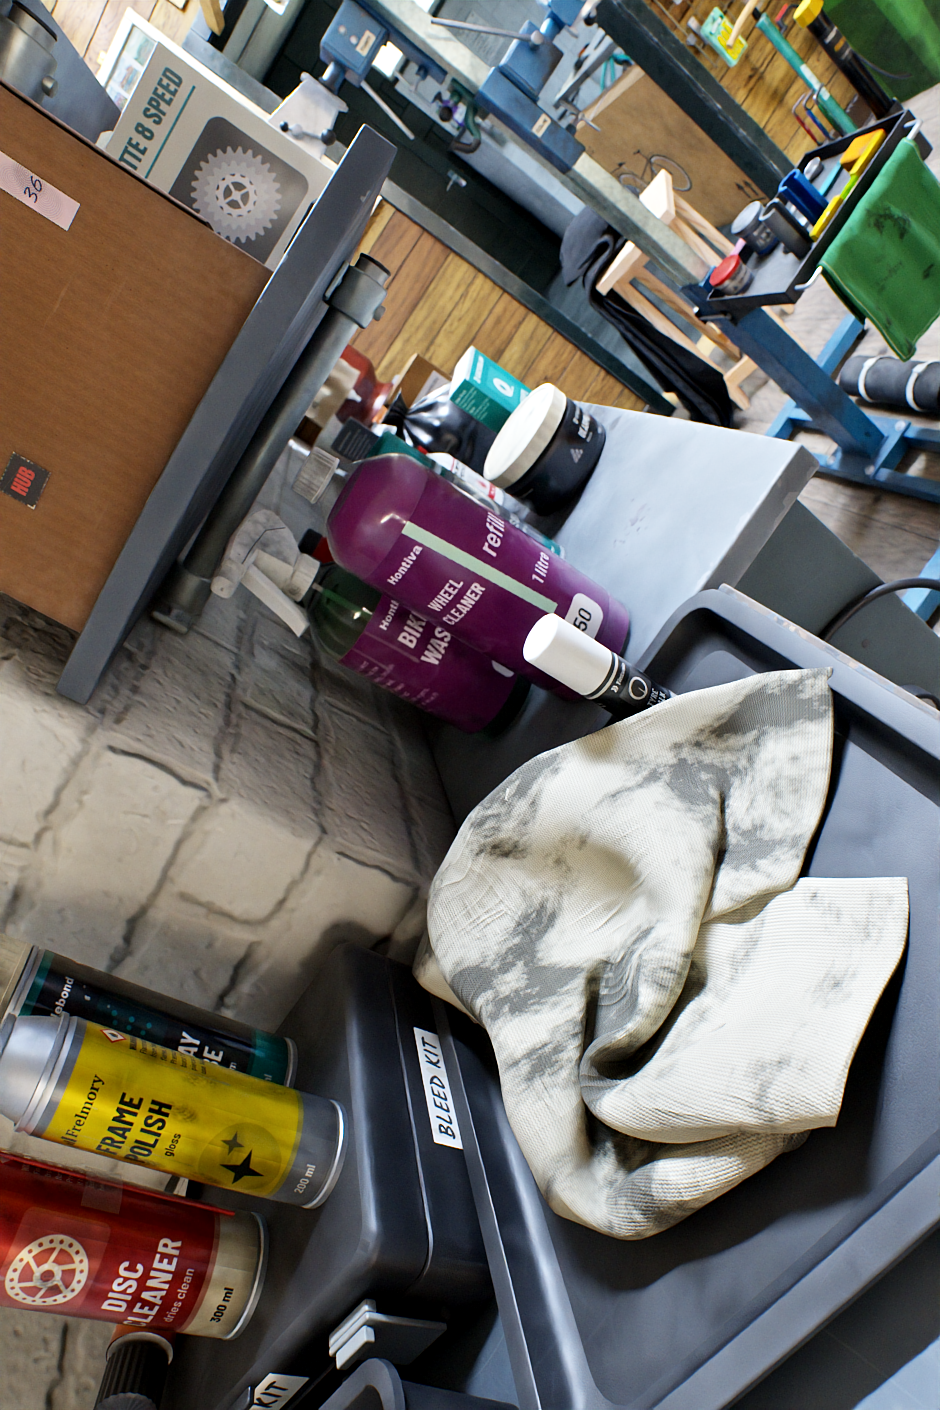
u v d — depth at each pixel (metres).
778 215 1.187
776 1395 0.203
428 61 1.238
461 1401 0.253
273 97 2.156
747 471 0.481
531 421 0.701
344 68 1.233
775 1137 0.226
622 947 0.332
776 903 0.286
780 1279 0.214
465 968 0.346
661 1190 0.242
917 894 0.240
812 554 0.599
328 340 0.566
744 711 0.328
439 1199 0.320
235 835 0.457
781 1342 0.190
